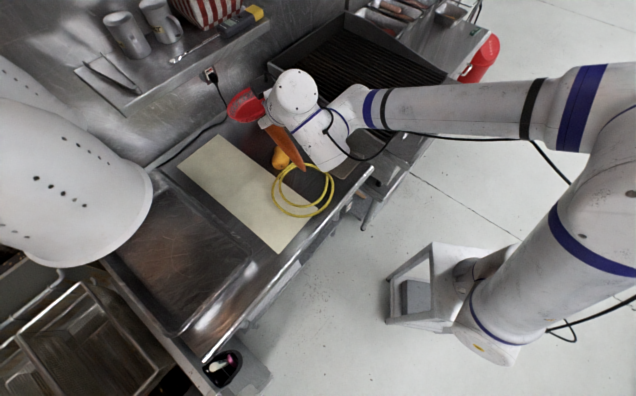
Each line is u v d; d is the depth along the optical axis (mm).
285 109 575
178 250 904
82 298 759
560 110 368
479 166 2190
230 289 846
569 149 394
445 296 957
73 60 720
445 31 1574
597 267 327
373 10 1554
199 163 1080
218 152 1109
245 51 1157
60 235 369
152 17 728
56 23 655
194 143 1131
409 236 1882
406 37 1537
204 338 779
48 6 628
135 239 920
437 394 1443
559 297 408
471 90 469
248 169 1070
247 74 1242
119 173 425
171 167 1069
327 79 1281
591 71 355
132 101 678
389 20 1529
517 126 426
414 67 1333
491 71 2792
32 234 346
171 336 693
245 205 991
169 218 960
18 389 715
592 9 3444
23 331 709
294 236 936
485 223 1941
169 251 901
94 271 783
